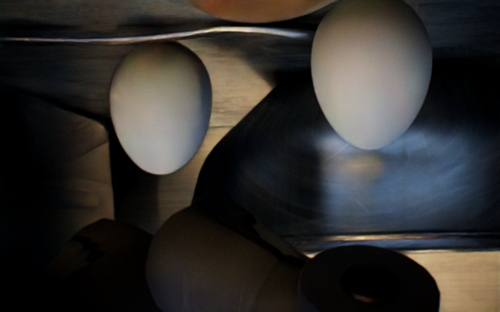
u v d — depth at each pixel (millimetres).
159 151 514
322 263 146
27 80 632
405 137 559
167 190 822
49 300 151
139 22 501
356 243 752
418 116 569
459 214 543
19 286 153
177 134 514
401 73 433
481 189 551
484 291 762
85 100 701
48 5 469
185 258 150
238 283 146
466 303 764
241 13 290
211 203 156
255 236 150
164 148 514
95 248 164
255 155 584
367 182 551
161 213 820
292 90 616
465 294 765
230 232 150
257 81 648
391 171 551
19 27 506
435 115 570
